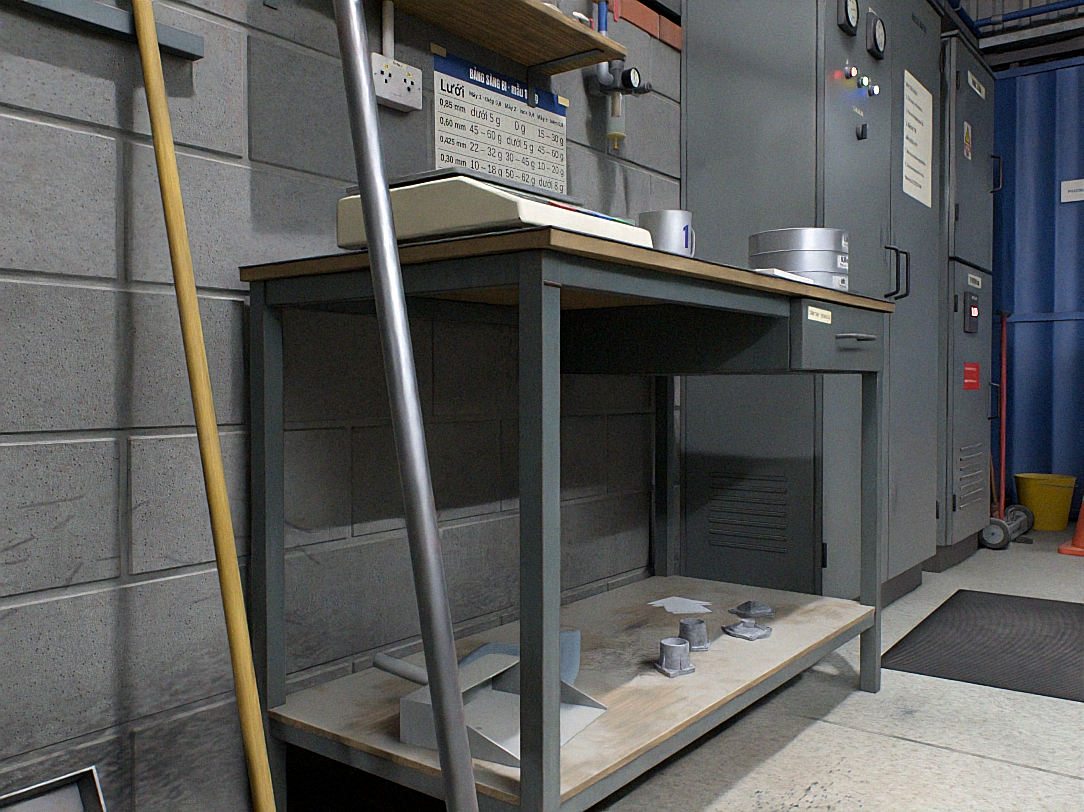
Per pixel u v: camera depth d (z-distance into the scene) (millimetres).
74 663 1216
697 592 2148
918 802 1489
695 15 2439
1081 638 2428
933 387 3030
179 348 1327
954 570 3335
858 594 2473
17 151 1151
